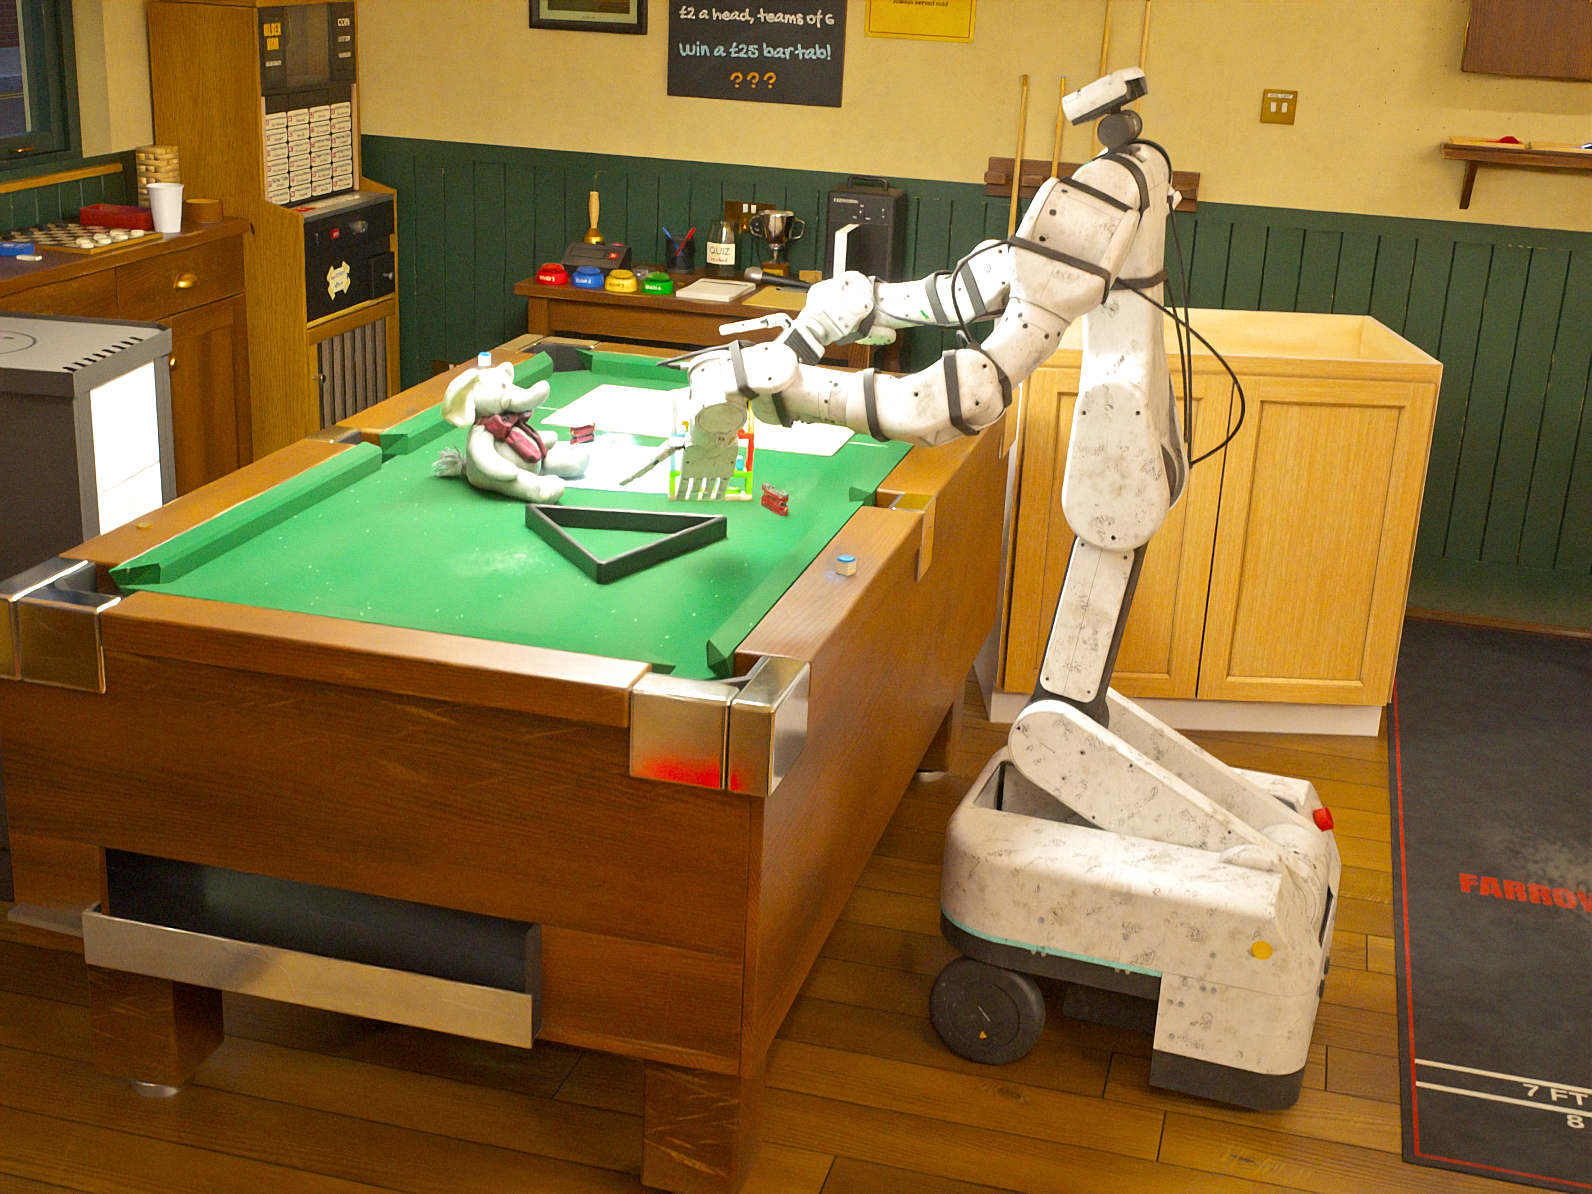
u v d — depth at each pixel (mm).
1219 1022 2971
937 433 2794
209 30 5168
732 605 2836
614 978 2557
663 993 2545
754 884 2460
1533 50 4837
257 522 3024
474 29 5632
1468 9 4943
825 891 2853
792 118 5471
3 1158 2814
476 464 3257
